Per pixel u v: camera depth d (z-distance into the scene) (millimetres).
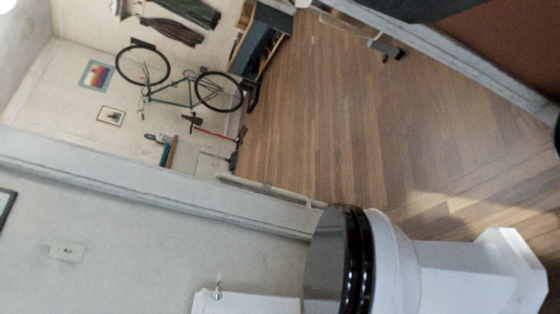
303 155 2522
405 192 1430
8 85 3573
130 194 1363
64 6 3965
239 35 3882
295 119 2883
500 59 693
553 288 799
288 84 3329
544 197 889
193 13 3827
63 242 1220
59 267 1181
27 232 1187
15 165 1235
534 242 882
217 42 4329
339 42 2489
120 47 4490
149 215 1408
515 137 1023
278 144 3102
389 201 1509
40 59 4114
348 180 1868
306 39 3212
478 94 1204
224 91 5087
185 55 4547
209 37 4271
